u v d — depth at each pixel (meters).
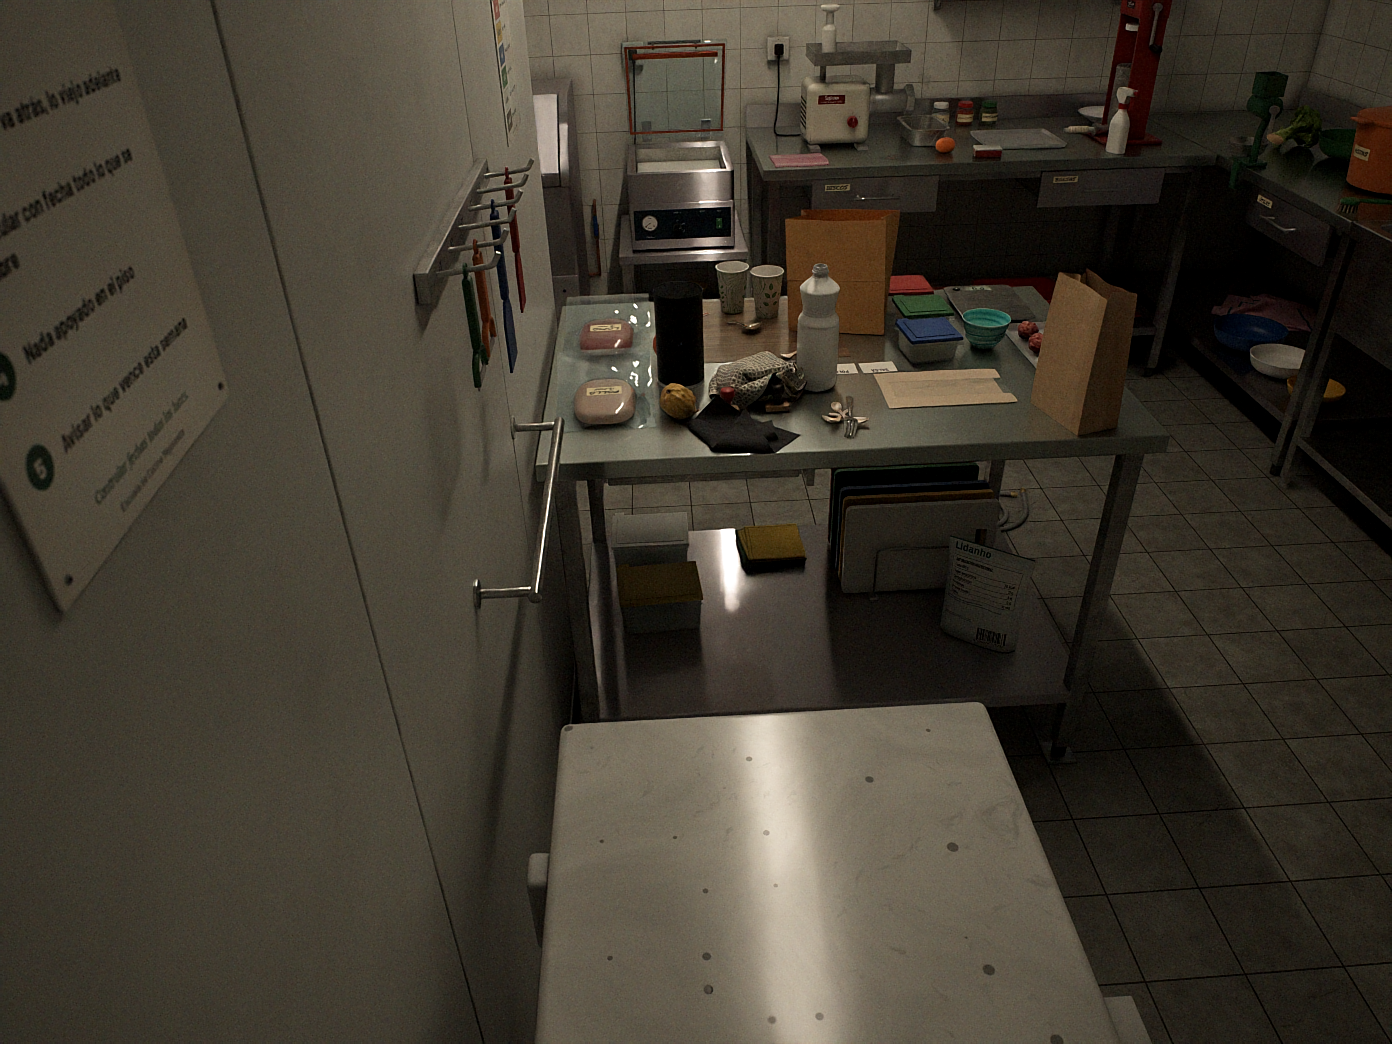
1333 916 2.029
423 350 1.111
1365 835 2.193
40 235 0.417
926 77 4.100
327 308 0.794
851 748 1.305
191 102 0.571
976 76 4.106
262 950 0.611
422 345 1.107
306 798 0.698
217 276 0.596
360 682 0.832
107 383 0.465
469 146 1.449
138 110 0.503
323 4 0.815
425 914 0.997
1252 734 2.458
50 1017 0.402
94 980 0.434
